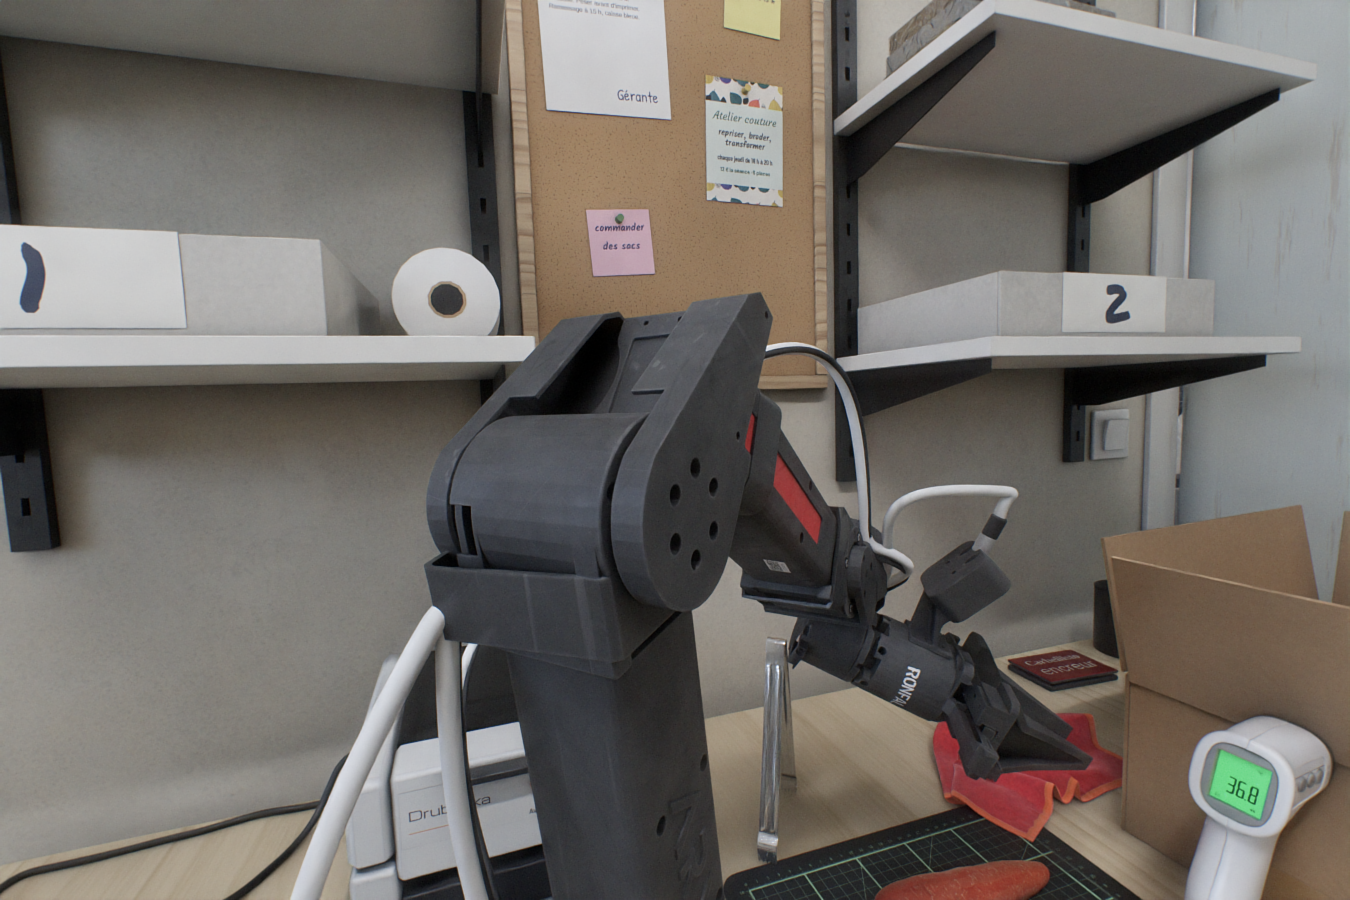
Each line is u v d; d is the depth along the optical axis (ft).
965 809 1.822
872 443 2.751
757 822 1.811
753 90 2.406
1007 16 1.765
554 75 2.167
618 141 2.259
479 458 0.595
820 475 2.678
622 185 2.275
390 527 2.145
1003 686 1.268
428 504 0.625
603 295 2.282
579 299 2.256
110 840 1.951
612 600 0.514
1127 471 3.273
